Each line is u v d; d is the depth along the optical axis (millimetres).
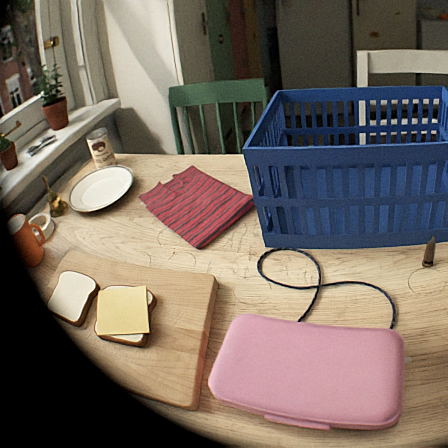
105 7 953
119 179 697
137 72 1062
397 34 2695
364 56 1069
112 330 271
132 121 1140
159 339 296
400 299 411
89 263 396
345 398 213
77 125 811
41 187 649
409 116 702
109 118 1112
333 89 681
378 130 715
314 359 261
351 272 470
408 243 515
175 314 345
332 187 472
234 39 1711
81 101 988
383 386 224
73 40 890
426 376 280
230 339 279
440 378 272
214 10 1395
